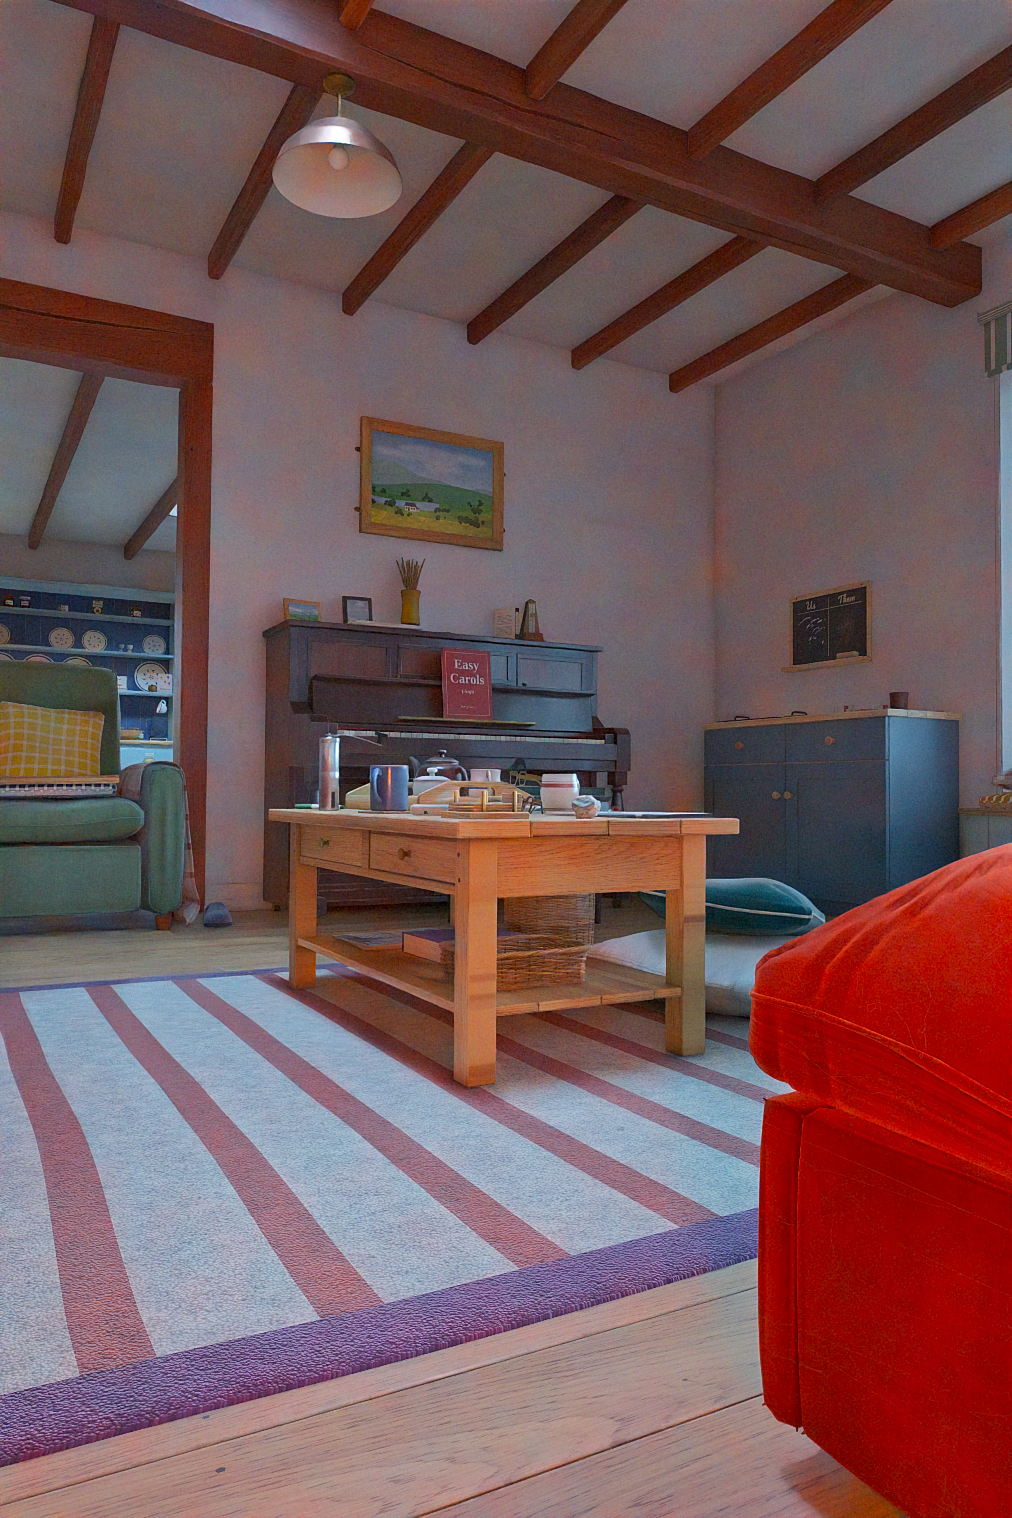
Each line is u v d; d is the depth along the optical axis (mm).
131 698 8213
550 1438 795
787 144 3494
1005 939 633
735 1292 1035
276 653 4216
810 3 2869
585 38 2885
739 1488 739
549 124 3178
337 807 2429
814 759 4299
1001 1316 599
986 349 4084
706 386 5551
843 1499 728
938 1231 639
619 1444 791
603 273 4376
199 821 4209
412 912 4283
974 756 4128
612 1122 1547
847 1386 697
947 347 4275
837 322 4813
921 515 4377
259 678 4361
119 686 8029
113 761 4206
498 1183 1301
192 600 4214
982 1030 606
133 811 3587
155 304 4186
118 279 4120
